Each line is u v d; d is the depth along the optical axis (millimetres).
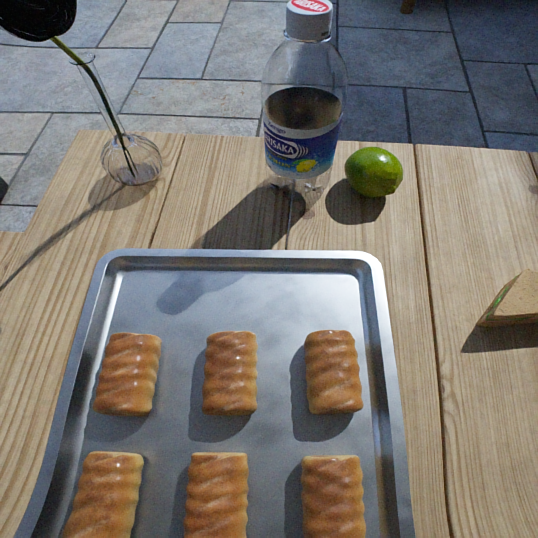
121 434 327
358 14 2054
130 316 382
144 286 399
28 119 1644
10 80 1797
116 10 2116
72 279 405
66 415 319
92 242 429
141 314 383
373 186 418
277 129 357
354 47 1881
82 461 315
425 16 2041
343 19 2026
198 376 351
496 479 305
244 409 307
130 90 1735
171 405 339
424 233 431
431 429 327
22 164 1511
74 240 430
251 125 1596
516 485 303
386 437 315
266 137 384
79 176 479
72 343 370
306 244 424
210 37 1945
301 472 310
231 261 402
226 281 400
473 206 448
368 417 332
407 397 341
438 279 400
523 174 472
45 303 391
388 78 1748
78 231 437
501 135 1553
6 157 1528
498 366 353
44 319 383
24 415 335
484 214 442
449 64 1808
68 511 297
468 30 1967
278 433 326
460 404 337
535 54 1847
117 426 330
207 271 407
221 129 1586
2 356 363
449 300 388
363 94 1690
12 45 1953
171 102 1679
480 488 302
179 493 303
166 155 496
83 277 406
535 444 318
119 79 1774
